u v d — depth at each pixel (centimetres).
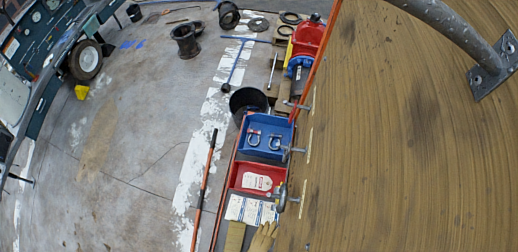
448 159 8.7
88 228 122.0
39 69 110.7
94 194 135.9
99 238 120.1
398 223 12.3
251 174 99.0
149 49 204.9
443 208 8.0
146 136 160.8
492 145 5.1
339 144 32.0
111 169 146.9
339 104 35.7
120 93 179.3
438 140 10.0
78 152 150.8
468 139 7.1
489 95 5.4
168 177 147.6
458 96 8.2
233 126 166.5
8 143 82.7
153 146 157.4
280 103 146.5
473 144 6.6
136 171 147.9
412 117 13.6
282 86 156.1
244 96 161.0
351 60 31.5
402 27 15.2
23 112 88.9
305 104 81.1
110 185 141.0
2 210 94.8
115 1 174.0
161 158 153.5
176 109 172.0
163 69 191.2
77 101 175.9
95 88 183.0
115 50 208.0
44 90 111.9
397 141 15.5
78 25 133.7
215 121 167.8
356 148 24.8
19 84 81.3
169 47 204.9
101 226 125.0
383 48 19.7
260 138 107.1
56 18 112.3
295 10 234.8
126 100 175.7
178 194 142.5
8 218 94.7
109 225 126.5
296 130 96.0
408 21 13.9
